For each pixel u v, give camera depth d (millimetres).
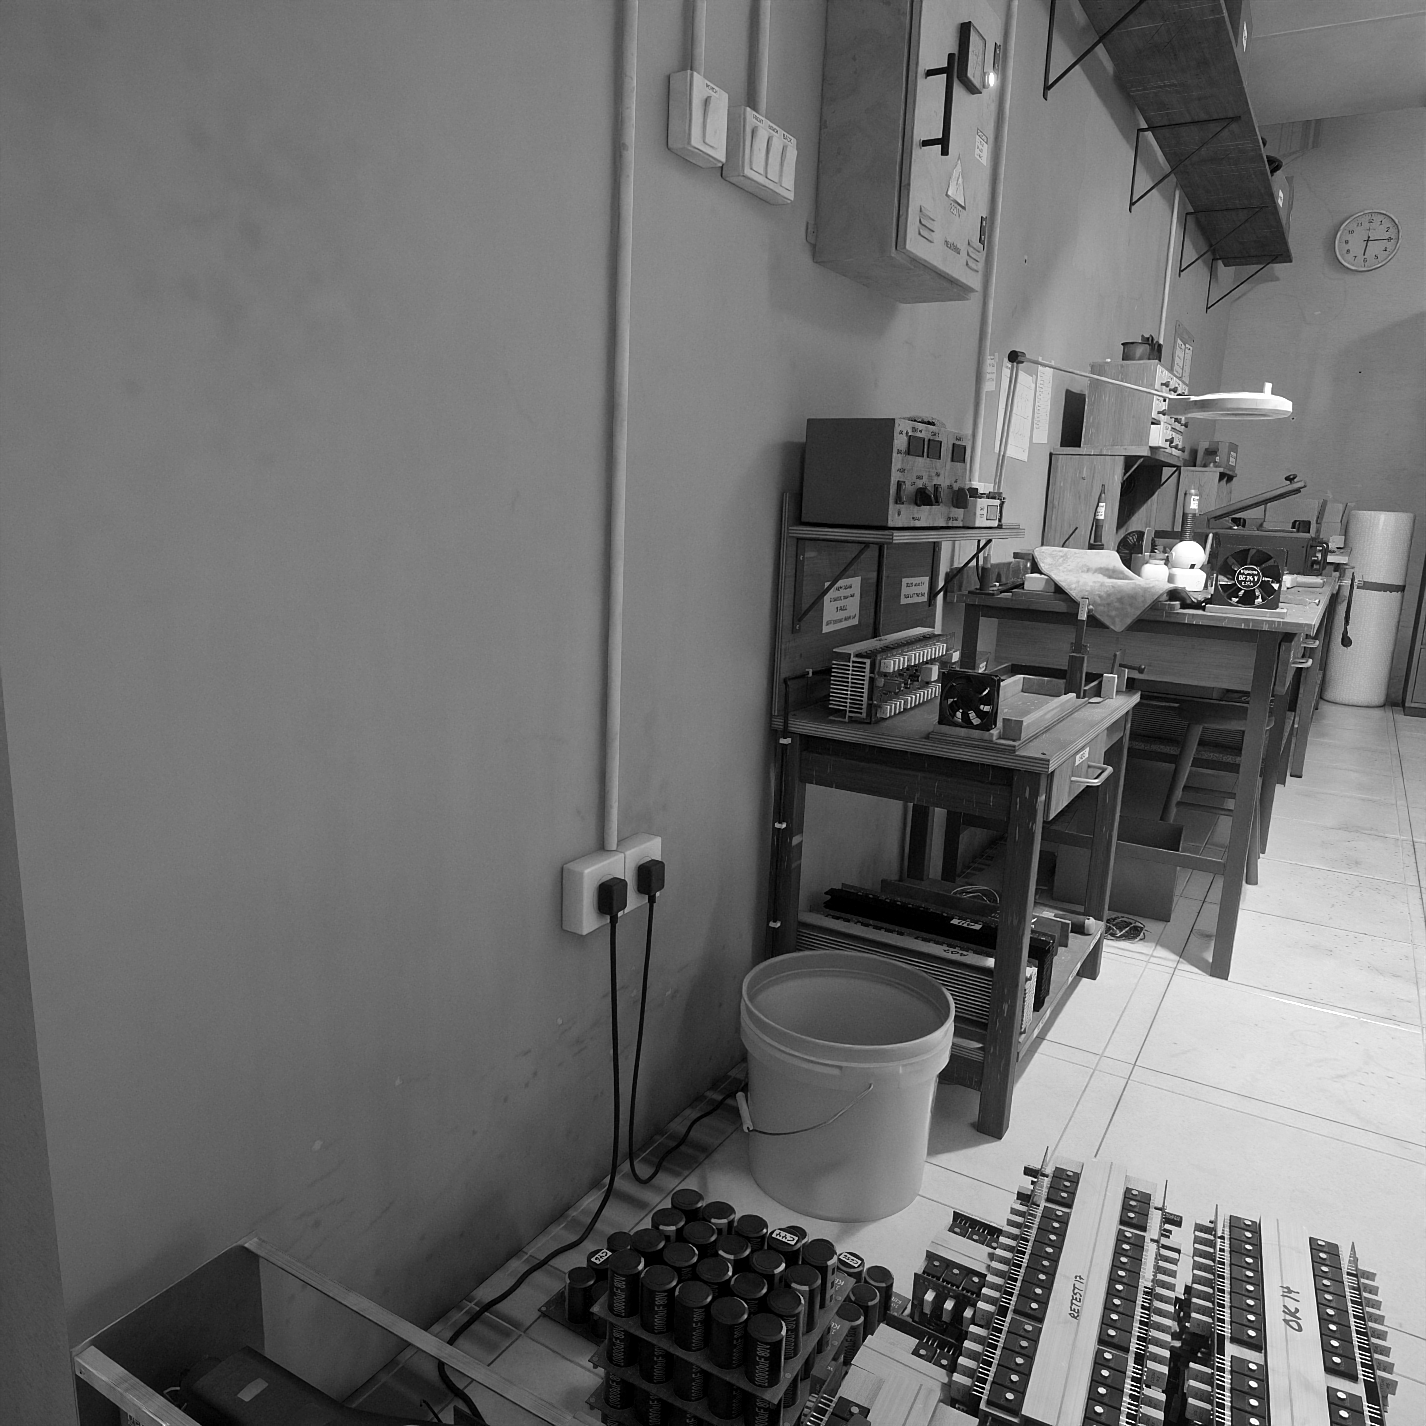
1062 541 3137
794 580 1766
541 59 1138
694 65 1350
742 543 1652
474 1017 1262
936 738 1646
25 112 723
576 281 1237
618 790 1455
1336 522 5281
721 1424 1010
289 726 982
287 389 931
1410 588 5862
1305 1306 1030
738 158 1444
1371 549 5626
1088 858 2685
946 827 2595
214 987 950
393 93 981
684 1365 1029
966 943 1826
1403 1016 2163
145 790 869
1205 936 2543
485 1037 1284
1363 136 5663
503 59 1092
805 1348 1036
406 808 1122
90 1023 855
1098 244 3300
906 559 2189
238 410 893
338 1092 1094
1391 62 4994
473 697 1186
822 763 1771
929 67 1632
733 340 1549
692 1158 1617
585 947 1439
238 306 880
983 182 1903
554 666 1300
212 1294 905
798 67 1600
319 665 1001
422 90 1009
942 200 1749
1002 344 2617
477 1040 1272
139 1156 908
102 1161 879
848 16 1630
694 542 1534
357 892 1080
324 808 1029
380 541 1043
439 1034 1214
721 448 1561
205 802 918
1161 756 3297
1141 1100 1821
